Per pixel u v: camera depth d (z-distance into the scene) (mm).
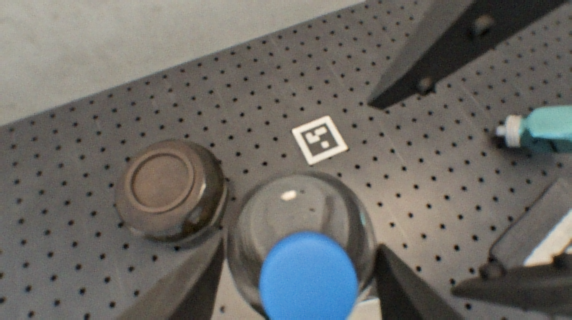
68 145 384
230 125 397
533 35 462
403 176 369
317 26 469
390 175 369
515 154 381
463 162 376
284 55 445
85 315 309
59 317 306
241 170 371
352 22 472
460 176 369
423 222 346
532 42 457
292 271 56
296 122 399
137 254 331
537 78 429
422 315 64
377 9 484
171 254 331
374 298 242
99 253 331
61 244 335
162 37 546
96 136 390
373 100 97
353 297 56
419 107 409
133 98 414
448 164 375
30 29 439
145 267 325
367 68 436
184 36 564
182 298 64
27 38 447
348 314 56
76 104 409
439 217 348
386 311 81
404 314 71
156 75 429
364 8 485
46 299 312
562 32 465
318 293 56
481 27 79
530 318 307
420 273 324
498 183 365
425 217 348
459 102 412
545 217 343
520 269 74
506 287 67
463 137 391
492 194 360
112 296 314
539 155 381
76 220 346
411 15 479
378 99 97
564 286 59
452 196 358
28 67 483
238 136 390
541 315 308
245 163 375
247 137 390
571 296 59
